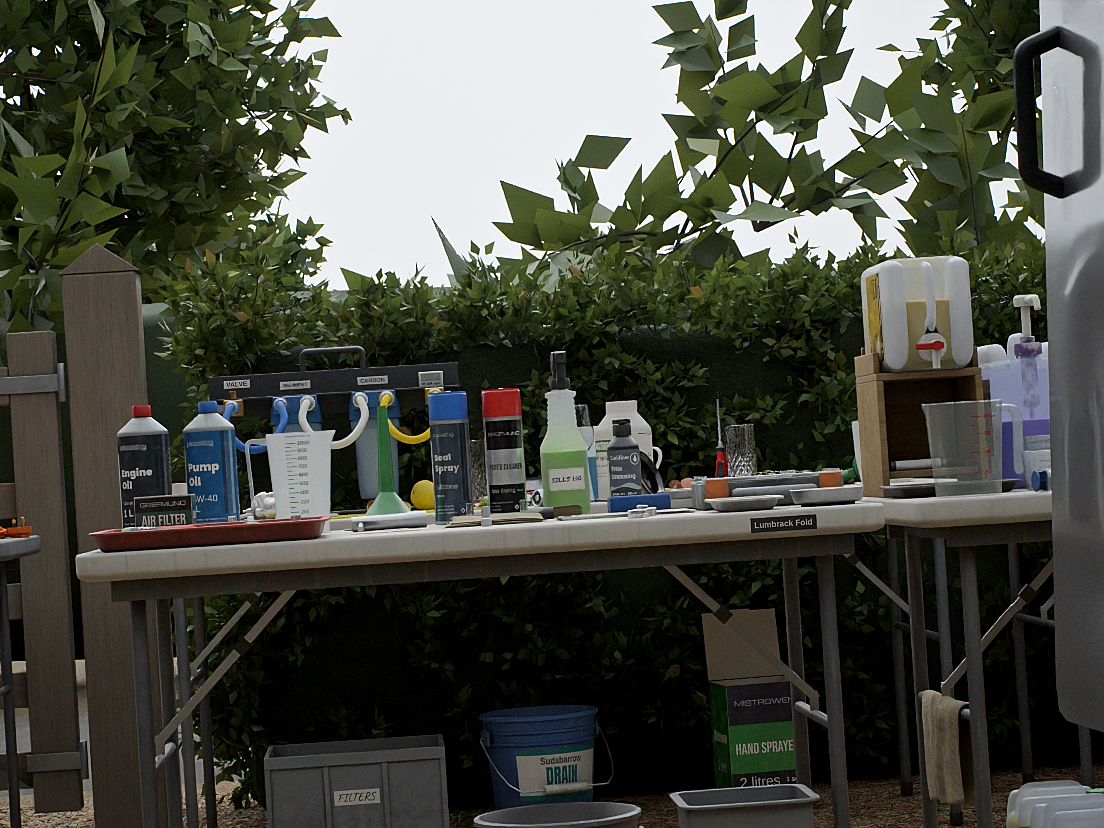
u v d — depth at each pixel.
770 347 7.056
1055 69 2.952
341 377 6.646
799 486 4.524
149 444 4.712
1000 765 7.121
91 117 48.778
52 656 6.755
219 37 49.471
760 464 7.029
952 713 4.472
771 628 6.654
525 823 4.689
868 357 4.752
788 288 6.943
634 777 7.023
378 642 6.984
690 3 13.523
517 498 4.767
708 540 4.282
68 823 7.252
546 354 7.029
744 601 6.943
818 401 6.908
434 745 6.608
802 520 4.284
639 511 4.328
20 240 11.003
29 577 6.756
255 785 7.022
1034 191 12.384
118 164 11.473
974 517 4.300
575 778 6.390
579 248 12.204
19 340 6.767
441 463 4.761
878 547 7.049
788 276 6.961
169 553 4.229
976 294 7.063
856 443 6.208
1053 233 2.971
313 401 6.518
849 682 7.016
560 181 13.039
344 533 4.566
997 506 4.301
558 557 4.296
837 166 13.068
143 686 4.285
